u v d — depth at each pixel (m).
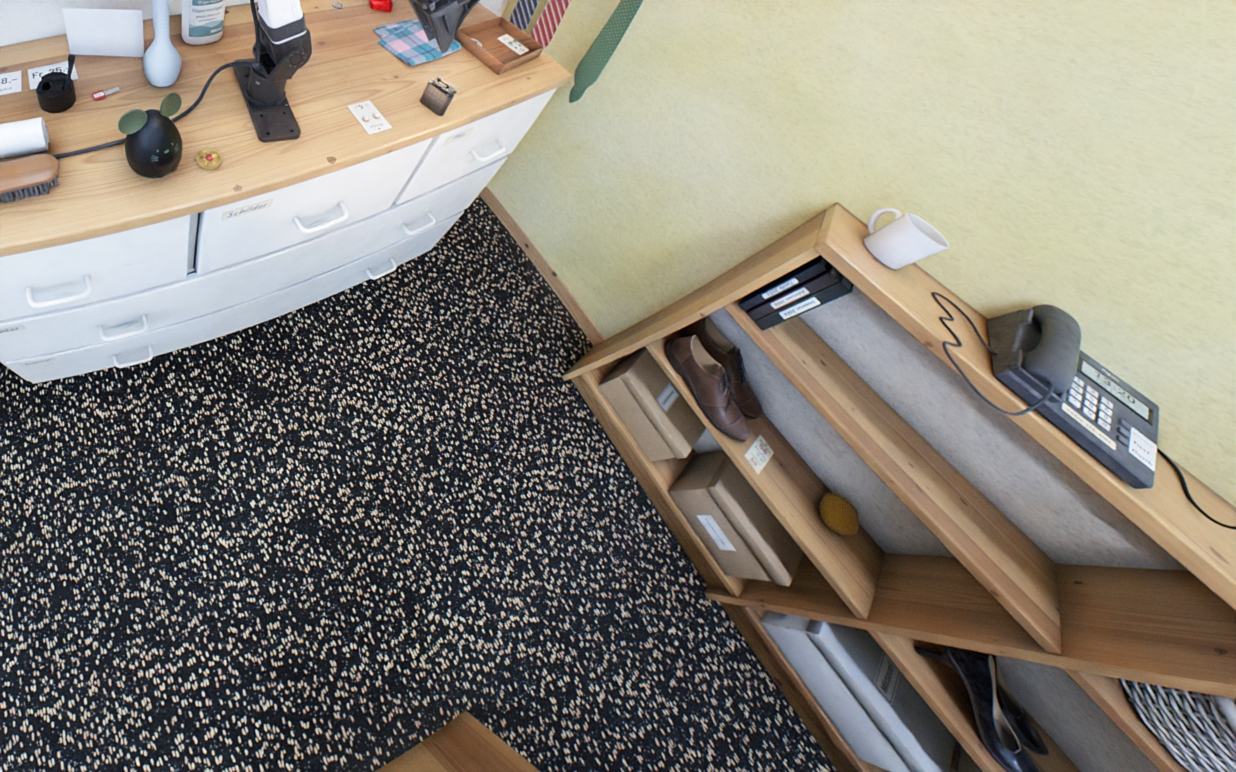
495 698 0.395
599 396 0.813
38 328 0.747
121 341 0.921
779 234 0.503
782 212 0.500
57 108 0.705
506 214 1.413
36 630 0.590
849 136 0.377
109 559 0.735
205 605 0.647
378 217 0.865
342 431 0.966
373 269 1.172
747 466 0.412
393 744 0.372
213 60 0.814
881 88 0.324
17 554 0.728
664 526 0.546
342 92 0.741
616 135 0.950
